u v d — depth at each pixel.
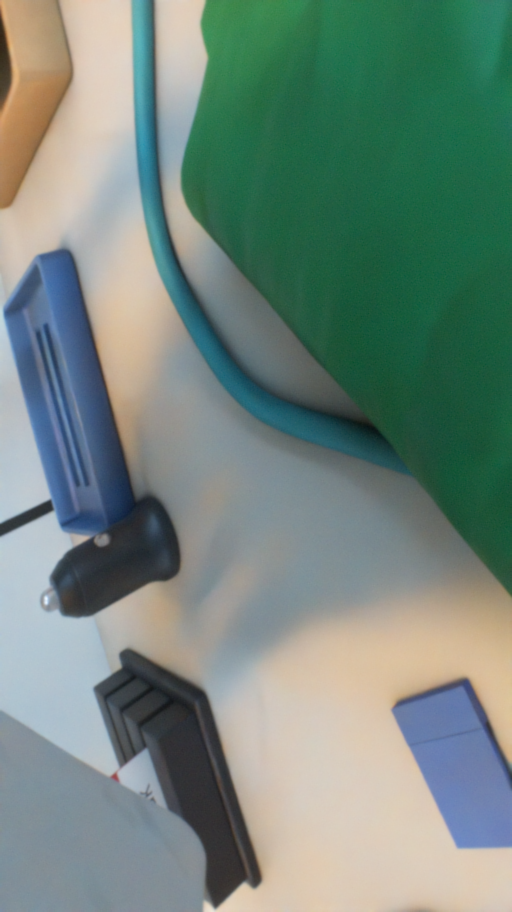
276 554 0.147
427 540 0.106
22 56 0.152
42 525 0.296
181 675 0.224
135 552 0.184
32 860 0.063
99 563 0.177
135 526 0.188
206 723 0.207
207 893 0.208
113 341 0.190
